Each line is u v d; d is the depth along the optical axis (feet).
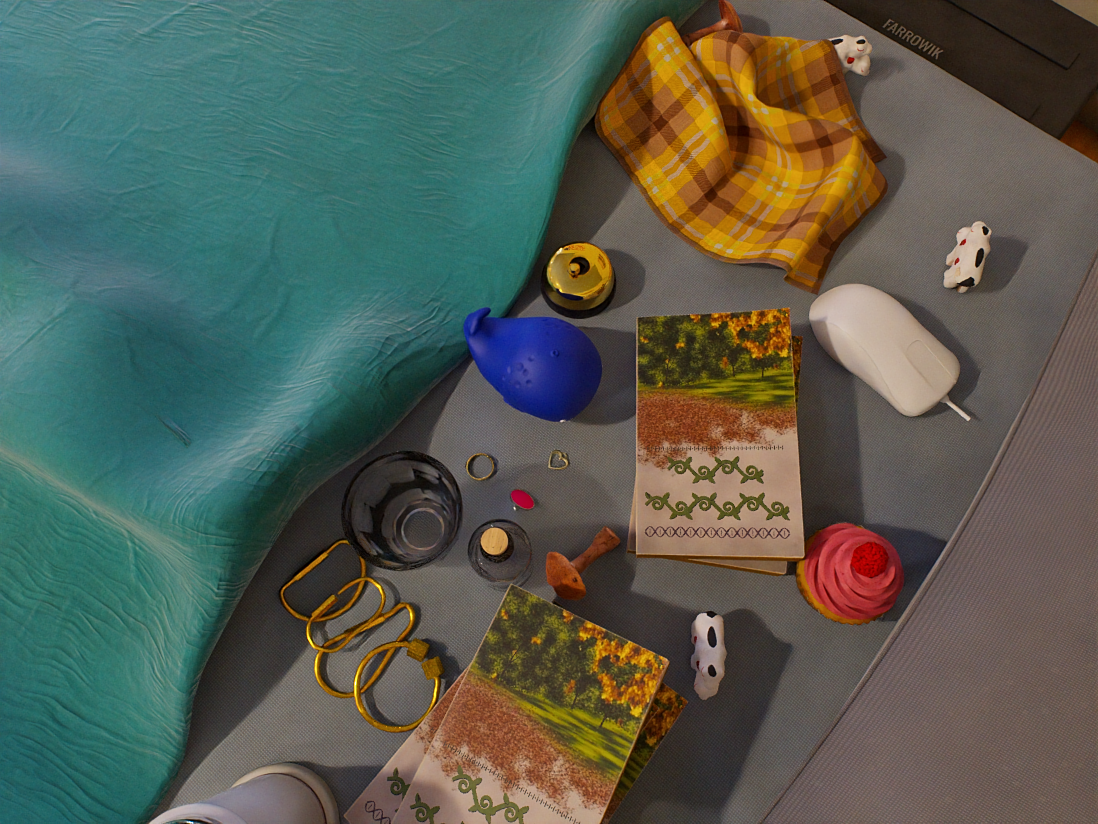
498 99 2.014
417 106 2.014
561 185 1.962
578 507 1.701
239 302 1.835
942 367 1.691
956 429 1.736
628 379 1.796
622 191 1.956
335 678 1.592
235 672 1.596
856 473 1.709
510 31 2.088
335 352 1.689
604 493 1.710
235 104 2.032
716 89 1.992
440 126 1.993
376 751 1.547
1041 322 1.815
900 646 1.351
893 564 1.431
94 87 2.064
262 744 1.552
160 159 1.981
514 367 1.600
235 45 2.097
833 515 1.681
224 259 1.879
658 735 1.478
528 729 1.363
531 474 1.726
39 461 1.515
